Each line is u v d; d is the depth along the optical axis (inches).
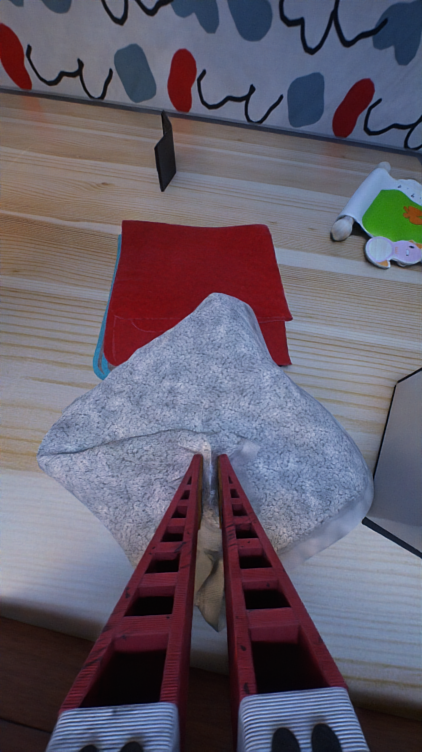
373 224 12.23
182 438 4.81
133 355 7.13
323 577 5.56
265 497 5.53
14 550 5.35
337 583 5.53
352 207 11.99
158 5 14.51
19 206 11.40
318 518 5.26
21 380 7.27
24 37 16.29
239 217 12.38
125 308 7.84
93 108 17.95
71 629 4.82
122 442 4.90
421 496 4.85
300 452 5.74
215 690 4.24
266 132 18.25
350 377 8.25
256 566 2.71
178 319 7.86
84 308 8.77
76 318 8.53
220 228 10.14
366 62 15.40
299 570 5.59
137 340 7.59
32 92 18.77
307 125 18.48
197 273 8.90
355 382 8.17
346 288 10.42
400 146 18.79
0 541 5.40
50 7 15.04
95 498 4.78
